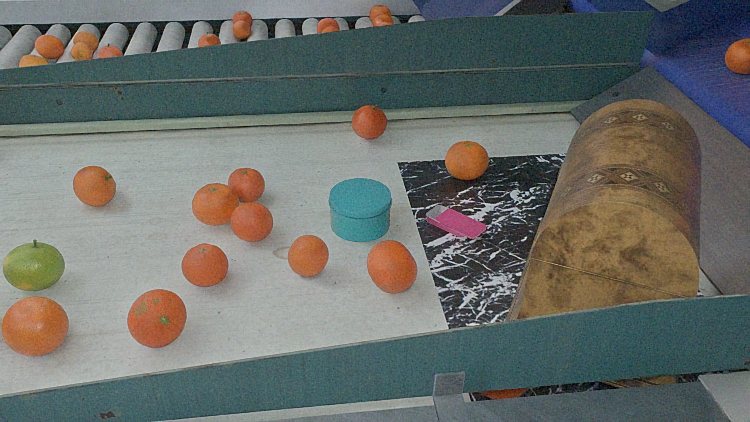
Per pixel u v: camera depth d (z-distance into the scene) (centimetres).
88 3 180.1
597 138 65.5
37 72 98.7
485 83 108.7
